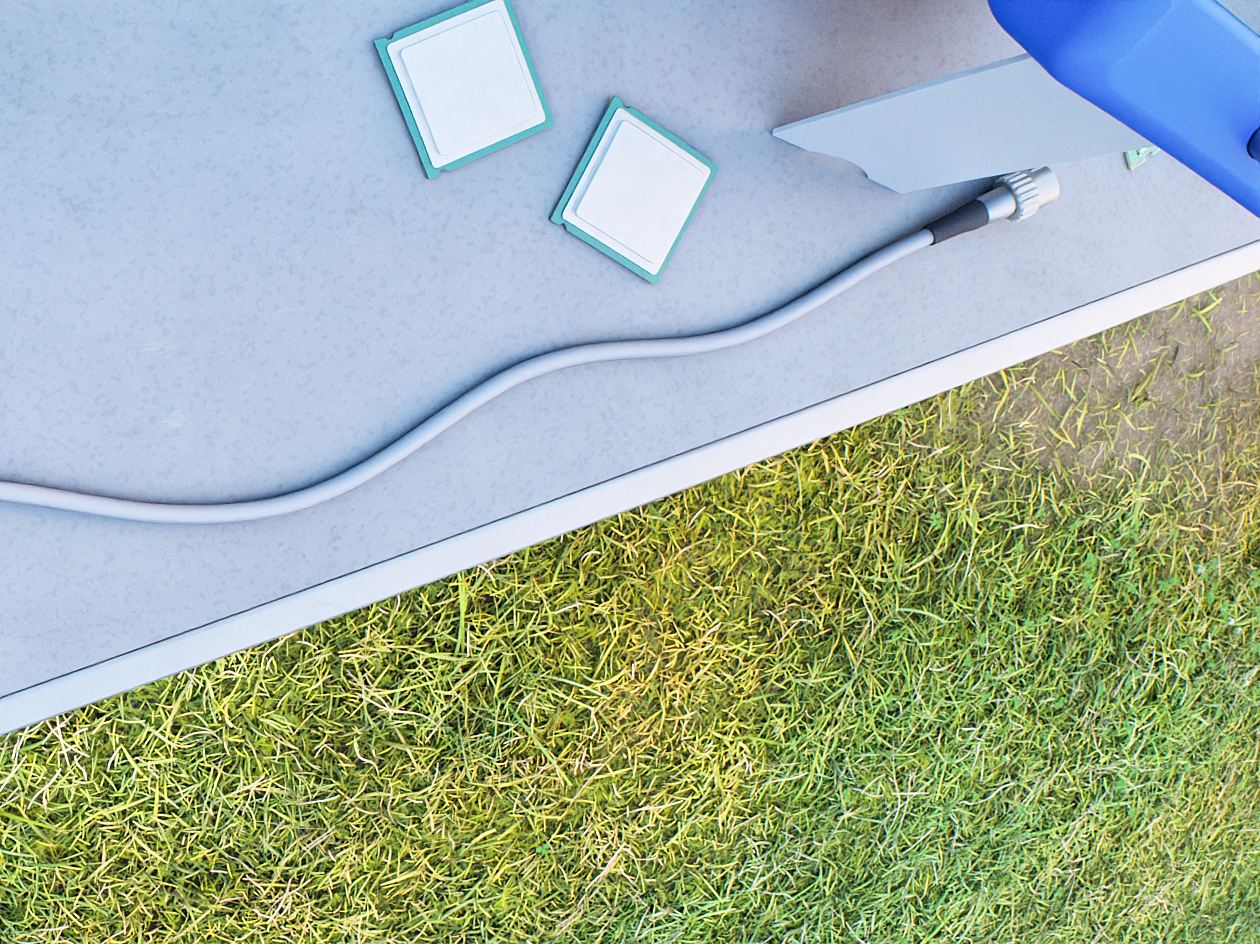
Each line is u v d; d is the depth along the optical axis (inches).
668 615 40.28
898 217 11.41
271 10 10.19
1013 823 45.84
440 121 10.58
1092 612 42.43
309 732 40.77
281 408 11.78
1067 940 50.22
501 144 10.80
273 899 43.13
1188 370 38.13
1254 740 47.33
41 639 12.57
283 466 12.03
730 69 10.66
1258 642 44.62
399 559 12.58
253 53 10.35
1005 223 11.50
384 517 12.36
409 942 45.16
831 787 44.44
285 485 12.12
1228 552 42.00
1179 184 11.40
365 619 39.20
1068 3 6.35
